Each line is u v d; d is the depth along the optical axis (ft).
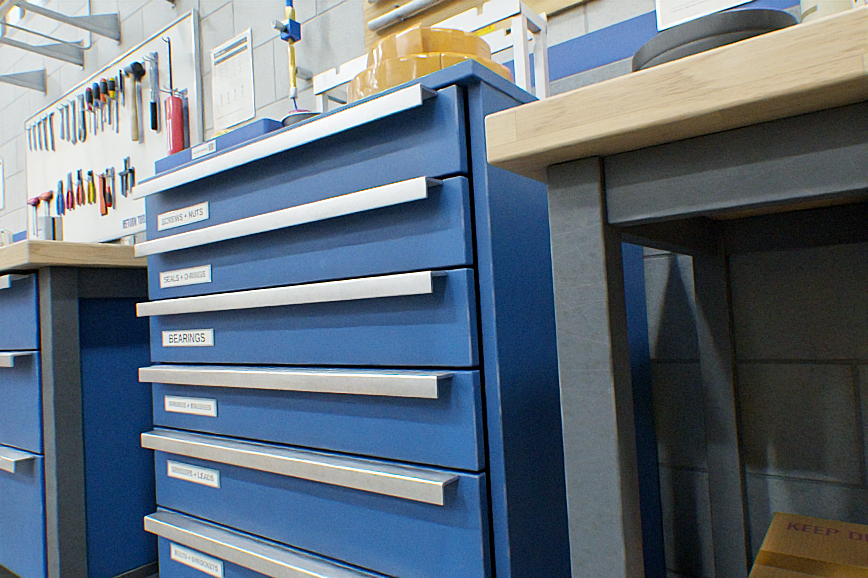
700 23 1.380
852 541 2.575
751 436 3.315
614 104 1.414
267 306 2.759
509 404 2.116
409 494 2.090
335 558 2.486
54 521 3.450
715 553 3.119
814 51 1.167
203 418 3.095
